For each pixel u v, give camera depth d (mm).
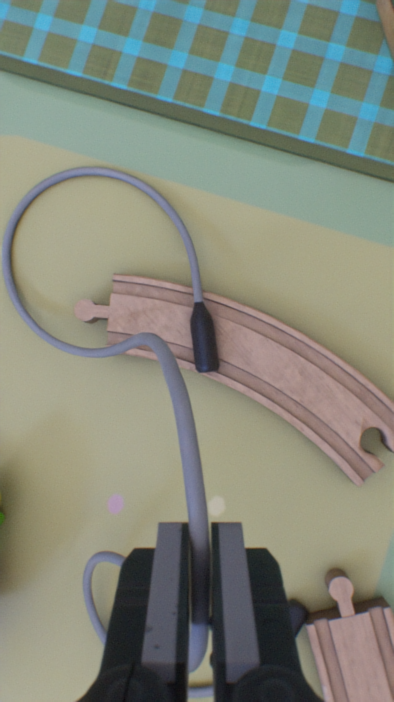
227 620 86
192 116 275
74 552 266
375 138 267
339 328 264
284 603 95
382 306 264
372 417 248
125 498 266
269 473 262
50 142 283
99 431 270
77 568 265
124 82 279
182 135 278
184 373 268
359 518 257
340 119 269
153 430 268
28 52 284
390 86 268
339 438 251
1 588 267
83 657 262
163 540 105
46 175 282
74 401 272
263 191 272
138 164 278
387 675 242
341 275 266
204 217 274
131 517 265
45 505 269
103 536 265
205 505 108
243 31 276
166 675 79
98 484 268
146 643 81
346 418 249
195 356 249
